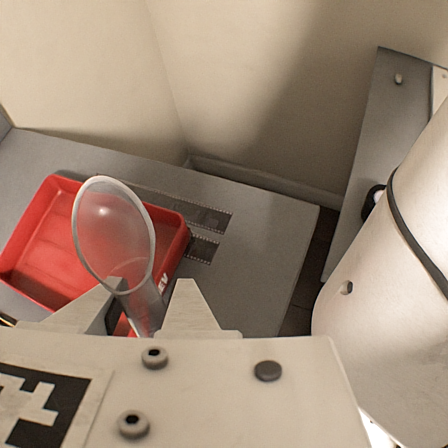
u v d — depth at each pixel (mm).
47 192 531
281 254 479
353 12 758
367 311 181
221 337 107
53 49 709
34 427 59
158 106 1237
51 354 82
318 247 1446
